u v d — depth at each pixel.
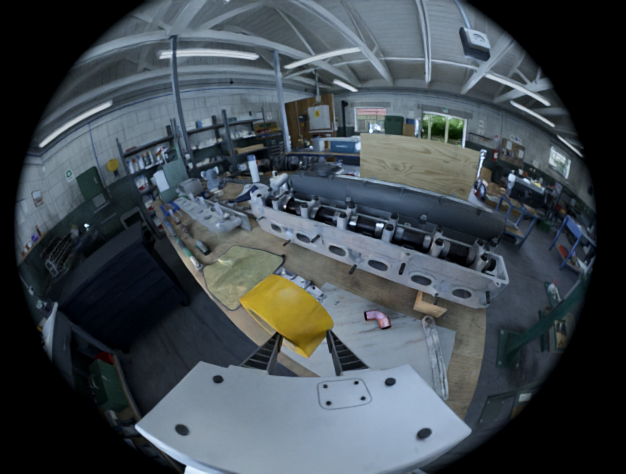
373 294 0.359
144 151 1.873
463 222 0.254
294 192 0.503
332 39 2.102
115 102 0.938
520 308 0.583
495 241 0.205
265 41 1.363
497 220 0.202
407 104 3.764
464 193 0.610
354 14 1.080
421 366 0.190
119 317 0.637
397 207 0.342
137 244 0.773
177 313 1.143
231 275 0.445
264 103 3.491
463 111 2.708
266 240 0.583
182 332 0.987
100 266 0.528
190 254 0.517
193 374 0.053
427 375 0.169
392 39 1.608
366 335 0.276
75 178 0.848
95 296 0.478
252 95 3.120
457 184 0.616
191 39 0.699
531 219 1.573
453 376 0.143
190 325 1.056
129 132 1.475
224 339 0.982
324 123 3.426
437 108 3.230
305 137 4.110
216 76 2.208
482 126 2.535
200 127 2.269
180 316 1.120
